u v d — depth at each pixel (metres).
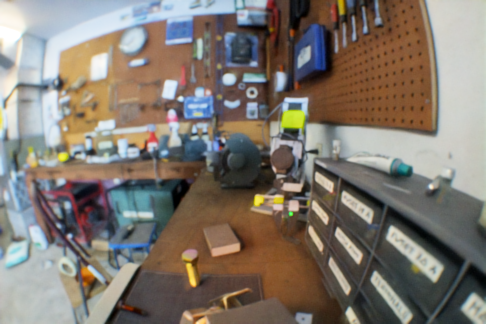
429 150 0.256
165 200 1.508
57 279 1.062
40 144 1.756
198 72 1.799
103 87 1.767
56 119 1.801
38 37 1.304
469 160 0.168
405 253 0.144
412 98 0.264
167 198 1.505
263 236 0.487
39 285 0.908
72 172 1.302
